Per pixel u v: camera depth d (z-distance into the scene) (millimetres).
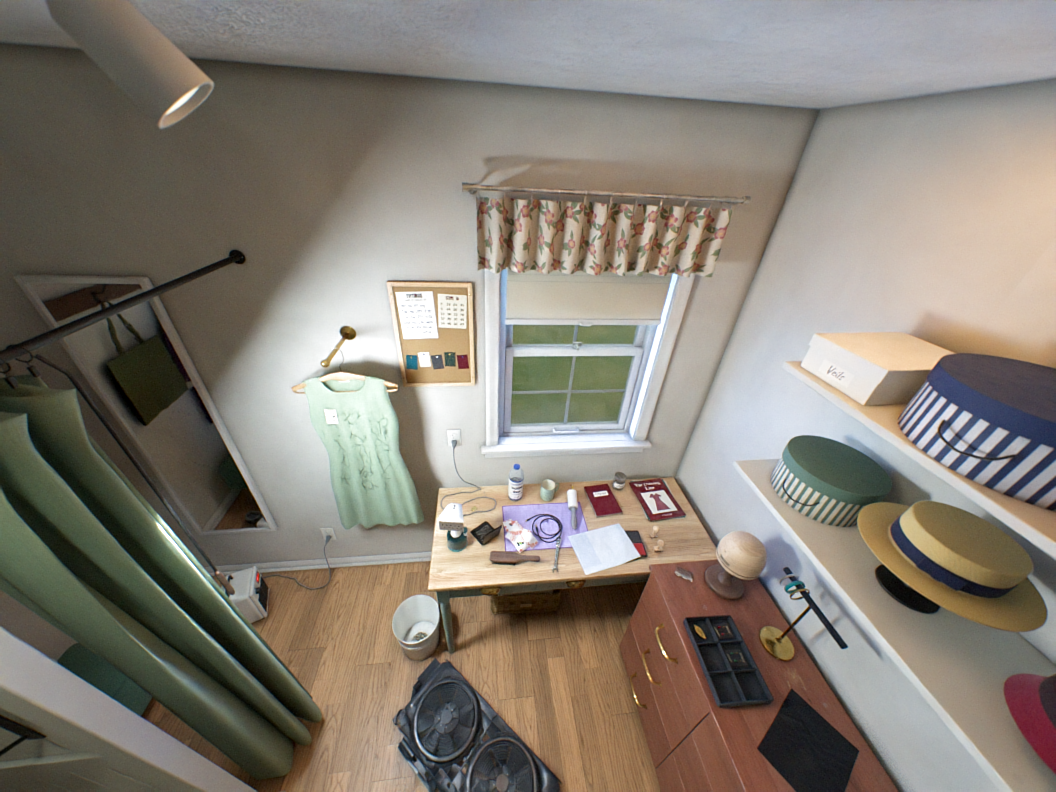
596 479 2252
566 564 1709
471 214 1361
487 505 1975
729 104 1258
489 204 1274
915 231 1019
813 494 1052
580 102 1211
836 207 1242
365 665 1970
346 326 1542
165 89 385
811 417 1351
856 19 536
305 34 764
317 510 2140
